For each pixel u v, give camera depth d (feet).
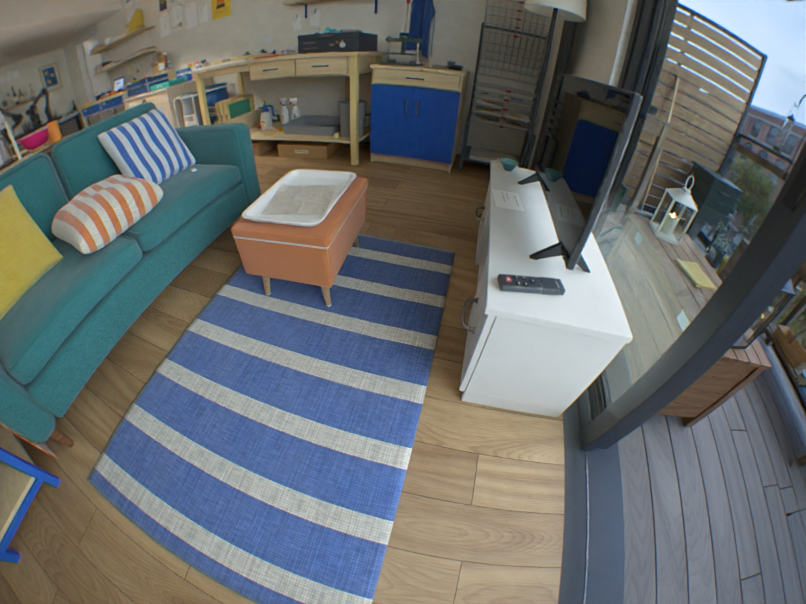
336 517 2.182
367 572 1.853
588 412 2.801
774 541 1.413
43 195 2.142
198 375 3.011
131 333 3.278
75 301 1.978
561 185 2.658
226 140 4.048
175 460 2.260
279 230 3.159
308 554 1.909
